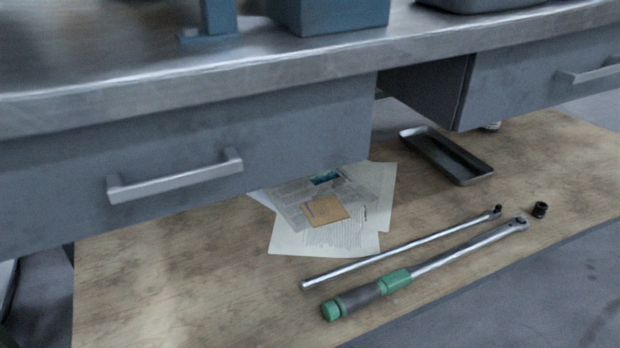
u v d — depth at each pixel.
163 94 0.333
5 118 0.292
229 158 0.404
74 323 0.806
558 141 1.412
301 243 0.990
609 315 1.129
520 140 1.418
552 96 0.650
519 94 0.607
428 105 0.629
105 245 0.987
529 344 1.046
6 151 0.332
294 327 0.797
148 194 0.375
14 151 0.334
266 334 0.785
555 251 1.321
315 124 0.460
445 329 1.081
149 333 0.786
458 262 0.941
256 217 1.073
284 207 1.104
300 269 0.922
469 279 0.899
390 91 0.711
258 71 0.360
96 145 0.361
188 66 0.335
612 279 1.231
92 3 0.533
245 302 0.847
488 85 0.563
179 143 0.397
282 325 0.801
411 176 1.233
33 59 0.346
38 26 0.431
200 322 0.807
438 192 1.166
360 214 1.081
